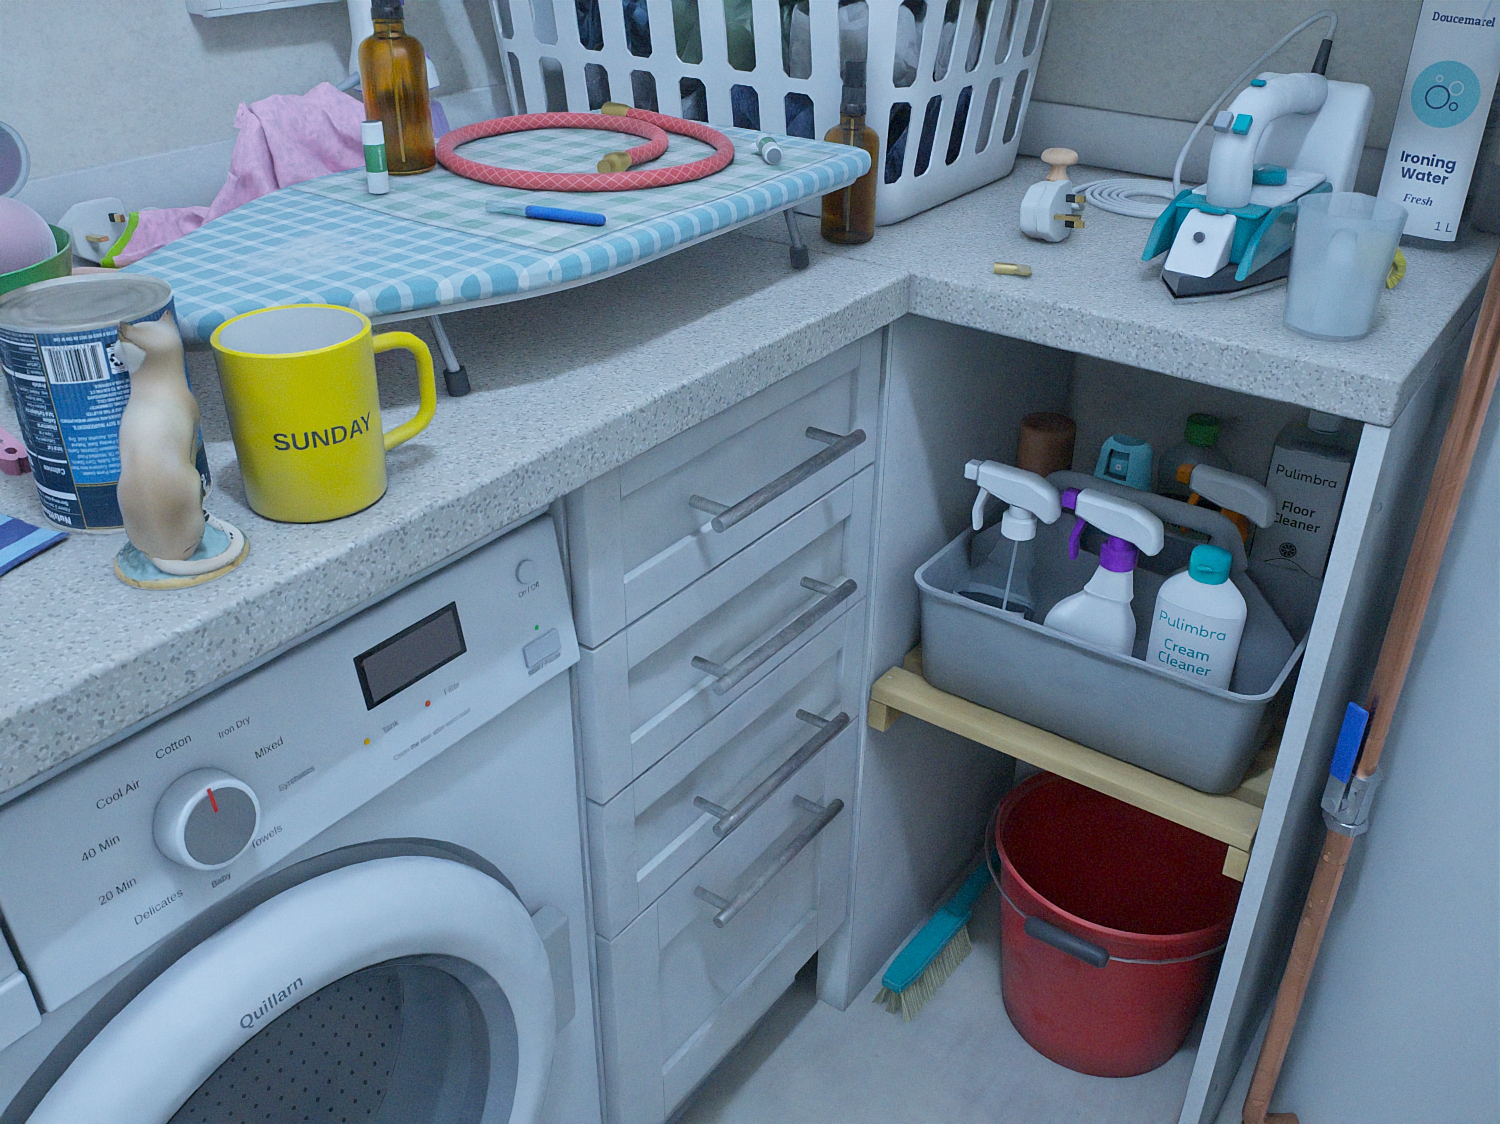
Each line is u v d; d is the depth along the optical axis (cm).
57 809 63.5
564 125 113.2
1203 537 142.9
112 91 112.9
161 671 60.8
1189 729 115.6
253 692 71.5
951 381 127.1
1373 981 112.0
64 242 94.1
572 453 80.5
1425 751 103.3
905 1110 143.8
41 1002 64.7
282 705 73.1
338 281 77.1
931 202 124.9
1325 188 112.3
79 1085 66.3
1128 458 126.2
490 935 87.8
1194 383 147.2
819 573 119.1
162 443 61.6
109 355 64.5
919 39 120.5
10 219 89.7
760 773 119.8
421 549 72.4
